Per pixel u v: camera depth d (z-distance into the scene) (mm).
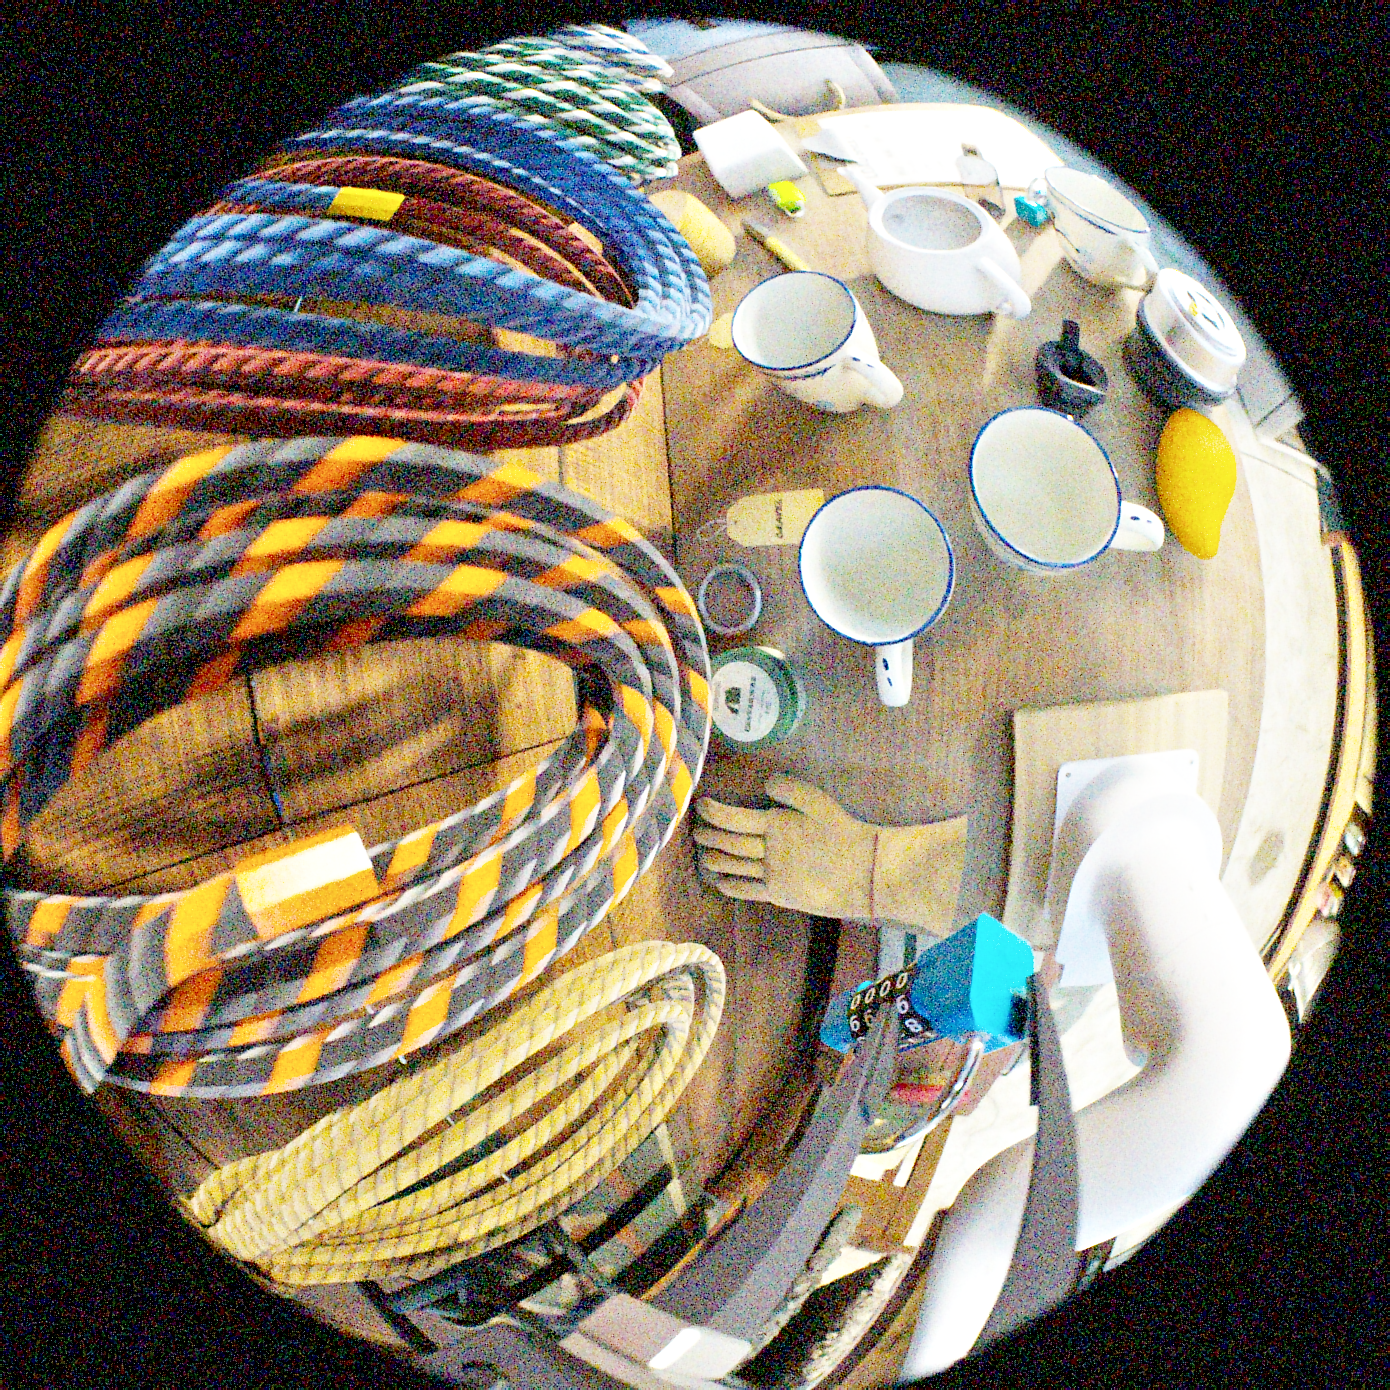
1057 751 229
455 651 248
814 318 226
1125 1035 78
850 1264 403
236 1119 79
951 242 152
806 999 969
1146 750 182
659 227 96
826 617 237
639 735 133
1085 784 214
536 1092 108
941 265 139
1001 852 279
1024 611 241
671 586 142
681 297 113
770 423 320
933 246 165
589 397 135
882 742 329
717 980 203
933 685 295
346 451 57
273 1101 112
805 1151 50
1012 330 170
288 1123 113
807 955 901
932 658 292
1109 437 156
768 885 398
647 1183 327
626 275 306
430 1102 79
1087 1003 732
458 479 79
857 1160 1365
